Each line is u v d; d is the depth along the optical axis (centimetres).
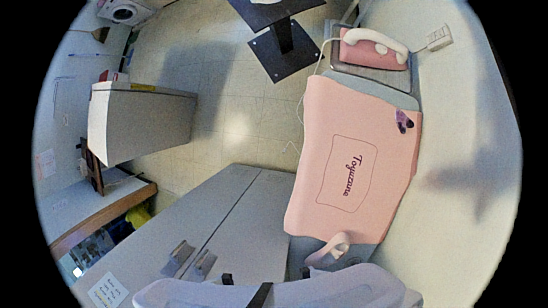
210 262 34.6
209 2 98.3
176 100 97.4
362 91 35.5
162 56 117.4
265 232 52.6
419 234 28.7
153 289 6.3
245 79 114.8
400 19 34.6
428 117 32.3
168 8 101.1
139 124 69.6
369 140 38.0
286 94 113.7
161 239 36.5
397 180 38.9
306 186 42.7
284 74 109.3
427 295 13.9
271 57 107.3
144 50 117.6
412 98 33.1
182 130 116.5
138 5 64.2
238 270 34.5
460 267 9.0
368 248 45.3
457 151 20.1
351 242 45.3
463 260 9.2
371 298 5.8
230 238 46.4
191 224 48.2
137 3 60.0
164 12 102.9
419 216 31.3
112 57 99.0
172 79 121.9
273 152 124.7
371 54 29.7
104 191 97.4
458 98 18.1
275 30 68.9
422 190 32.8
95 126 47.3
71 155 68.1
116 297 10.1
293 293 8.8
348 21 91.0
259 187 88.7
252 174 106.7
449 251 15.0
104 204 81.5
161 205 158.2
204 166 135.9
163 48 115.2
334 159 40.4
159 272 25.1
